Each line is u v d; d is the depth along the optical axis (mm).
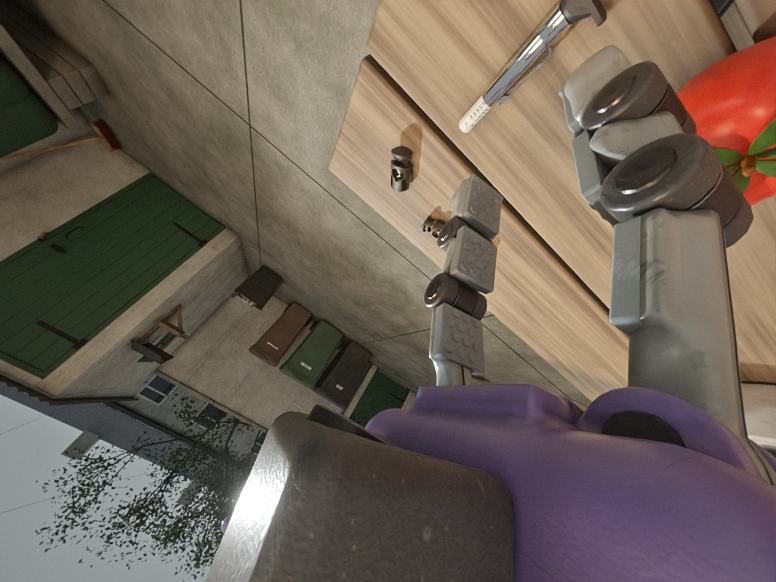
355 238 1868
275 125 1376
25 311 2140
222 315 4191
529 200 179
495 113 148
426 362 3398
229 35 1097
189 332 3803
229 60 1195
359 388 4942
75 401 2323
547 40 110
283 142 1448
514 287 253
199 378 3871
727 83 83
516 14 115
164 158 2353
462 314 80
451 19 126
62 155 2472
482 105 141
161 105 1730
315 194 1685
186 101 1573
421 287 1963
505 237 212
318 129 1260
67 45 1700
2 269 2135
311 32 934
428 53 141
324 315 4029
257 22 998
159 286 2581
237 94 1333
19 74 1536
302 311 4239
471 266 83
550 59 121
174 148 2113
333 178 1483
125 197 2621
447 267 86
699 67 103
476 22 123
